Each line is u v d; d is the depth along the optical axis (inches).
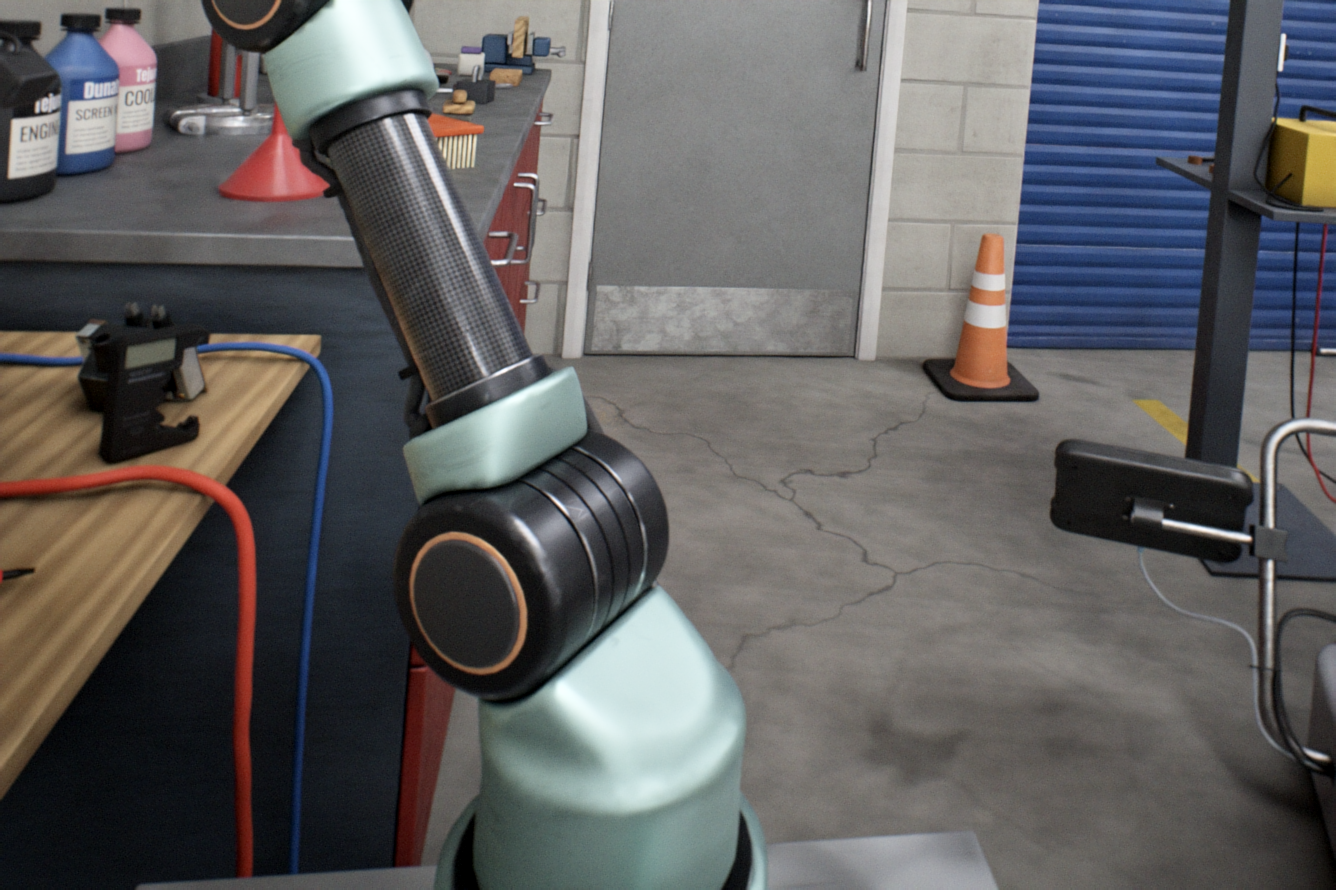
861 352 124.18
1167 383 123.85
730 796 14.32
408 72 16.57
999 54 125.92
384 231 15.85
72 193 45.93
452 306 15.57
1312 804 59.91
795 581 78.15
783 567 79.87
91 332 34.22
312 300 42.52
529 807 13.37
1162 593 80.06
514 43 102.08
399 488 43.43
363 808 43.77
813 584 77.94
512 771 13.63
